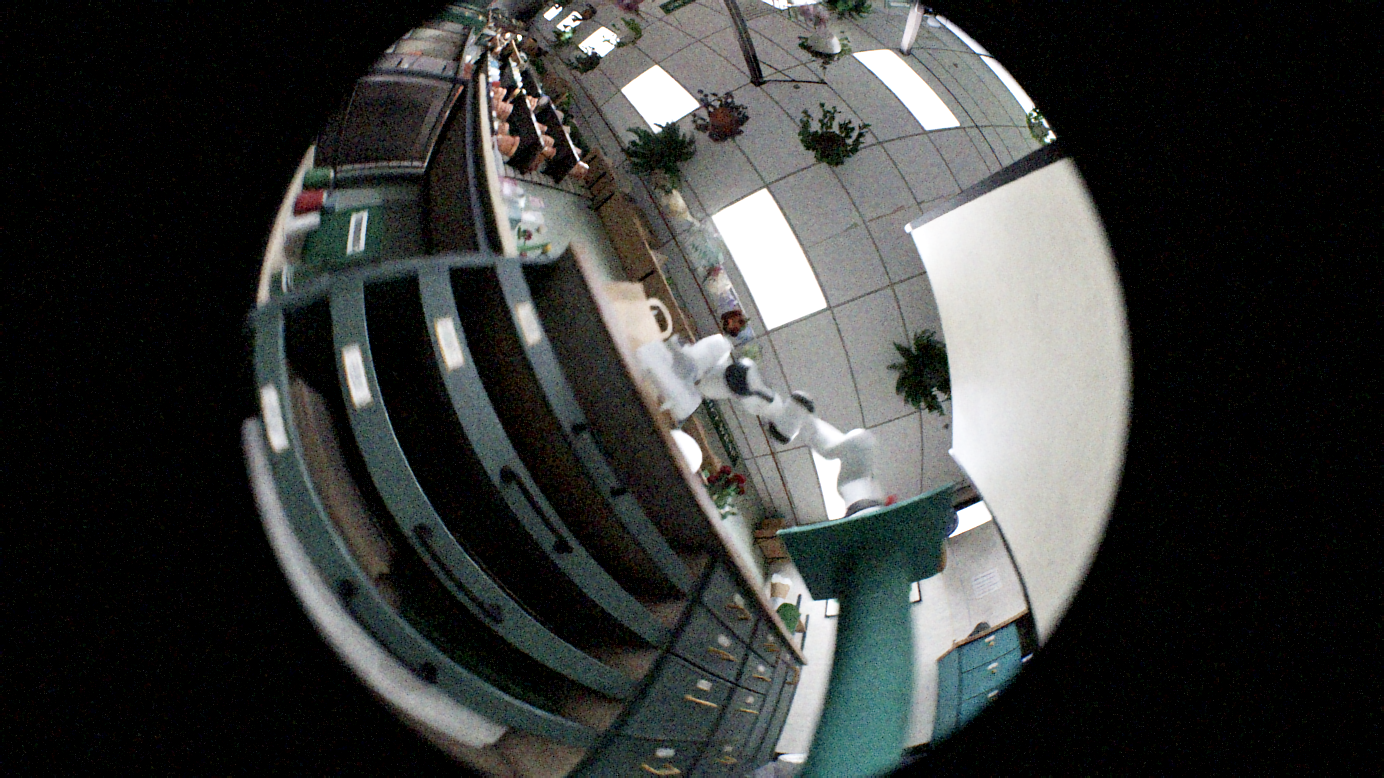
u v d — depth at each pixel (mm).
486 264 305
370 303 155
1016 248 176
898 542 292
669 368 598
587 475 373
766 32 724
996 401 434
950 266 524
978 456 574
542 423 392
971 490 1415
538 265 412
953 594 730
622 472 581
